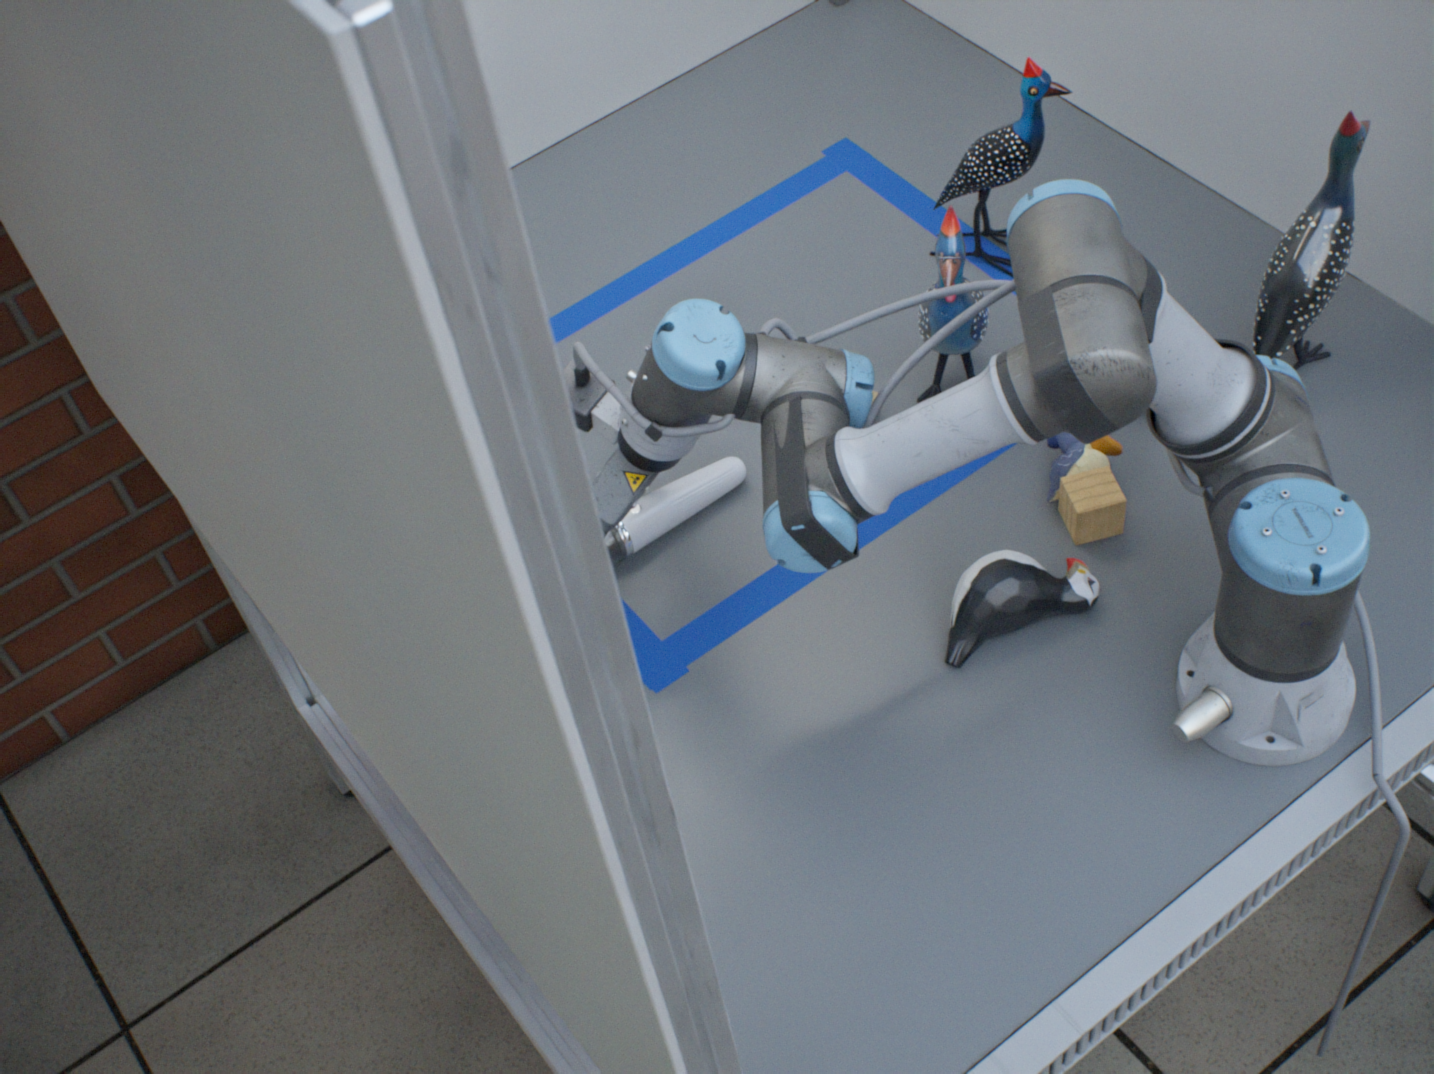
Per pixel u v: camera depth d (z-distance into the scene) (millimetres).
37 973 2114
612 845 691
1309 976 1935
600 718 631
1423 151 1442
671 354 1170
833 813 1292
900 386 1563
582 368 1312
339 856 2170
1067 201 1121
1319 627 1177
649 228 1741
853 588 1424
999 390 1074
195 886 2166
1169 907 1219
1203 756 1289
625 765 674
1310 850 1254
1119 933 1207
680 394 1197
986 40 1855
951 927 1224
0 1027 2074
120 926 2142
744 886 1262
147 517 2189
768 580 1438
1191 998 1934
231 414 915
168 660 2360
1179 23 1598
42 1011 2081
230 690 2355
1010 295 1622
